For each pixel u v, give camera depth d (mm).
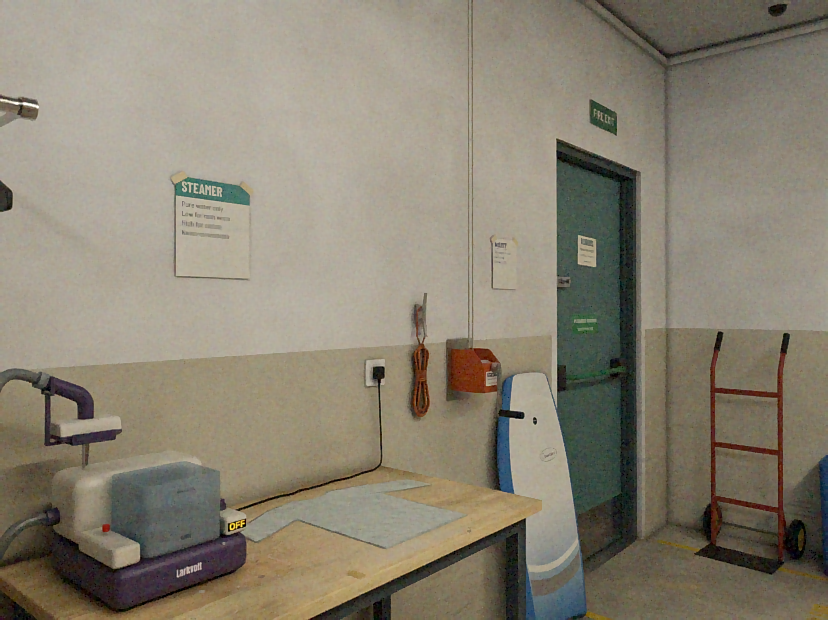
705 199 3920
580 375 3175
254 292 1746
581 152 3266
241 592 1168
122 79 1479
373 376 2067
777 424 3665
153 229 1532
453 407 2406
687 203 3987
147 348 1520
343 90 1996
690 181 3977
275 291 1798
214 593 1164
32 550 1332
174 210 1573
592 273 3514
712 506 3668
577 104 3171
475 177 2521
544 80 2929
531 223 2837
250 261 1737
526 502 1707
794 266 3615
